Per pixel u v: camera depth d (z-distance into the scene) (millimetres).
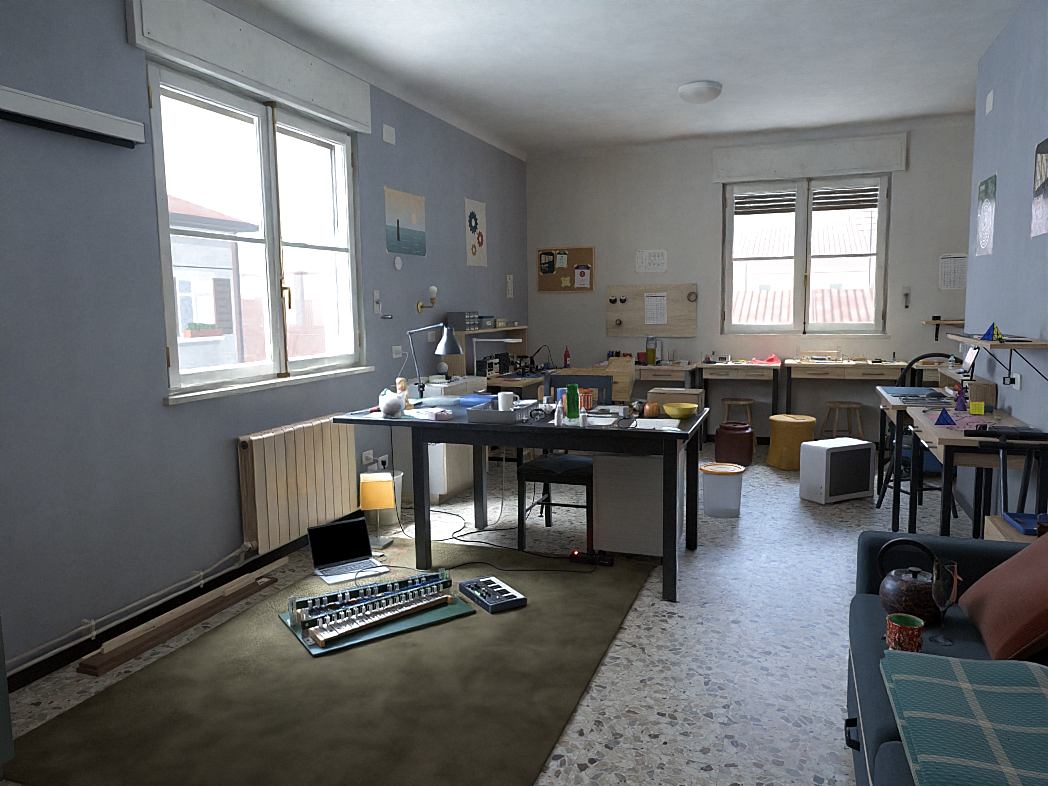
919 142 6249
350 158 4594
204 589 3487
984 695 1625
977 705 1585
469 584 3407
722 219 6891
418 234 5375
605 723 2386
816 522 4503
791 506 4860
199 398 3397
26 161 2648
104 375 2968
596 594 3412
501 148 6810
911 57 4594
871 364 6125
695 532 4001
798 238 6677
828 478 4835
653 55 4485
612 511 3827
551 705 2473
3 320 2586
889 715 1624
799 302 6724
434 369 5667
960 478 4880
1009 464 3151
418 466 3699
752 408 6950
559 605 3293
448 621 3145
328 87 4228
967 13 3895
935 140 6208
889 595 2081
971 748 1428
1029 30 3633
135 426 3114
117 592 3051
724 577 3630
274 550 3951
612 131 6463
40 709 2521
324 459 4159
